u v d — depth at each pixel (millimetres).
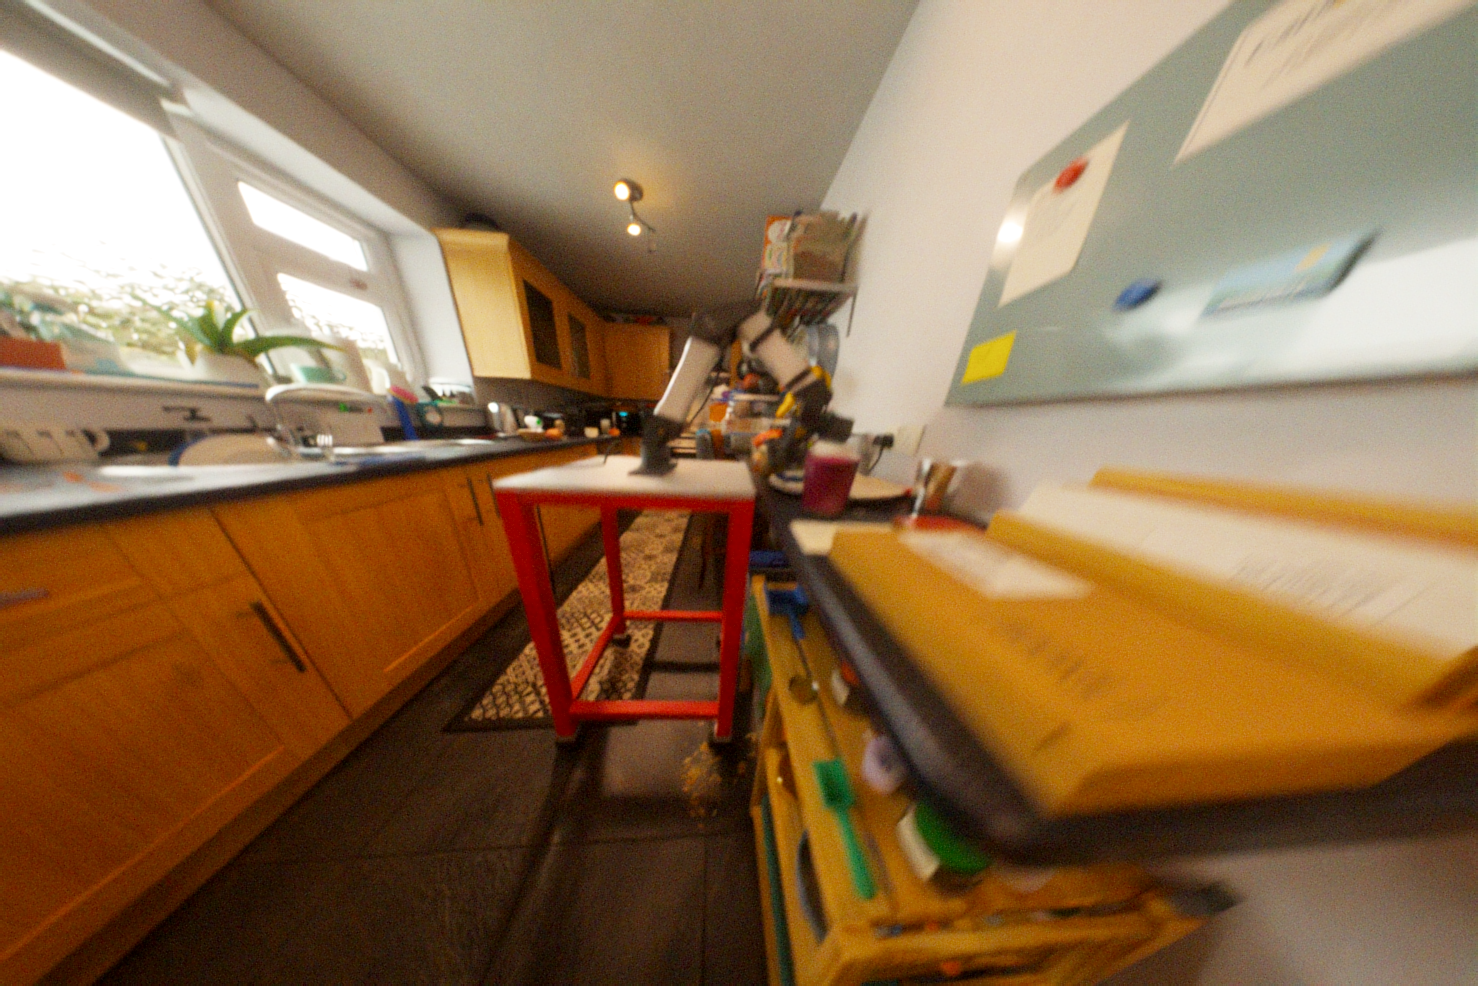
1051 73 416
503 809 634
